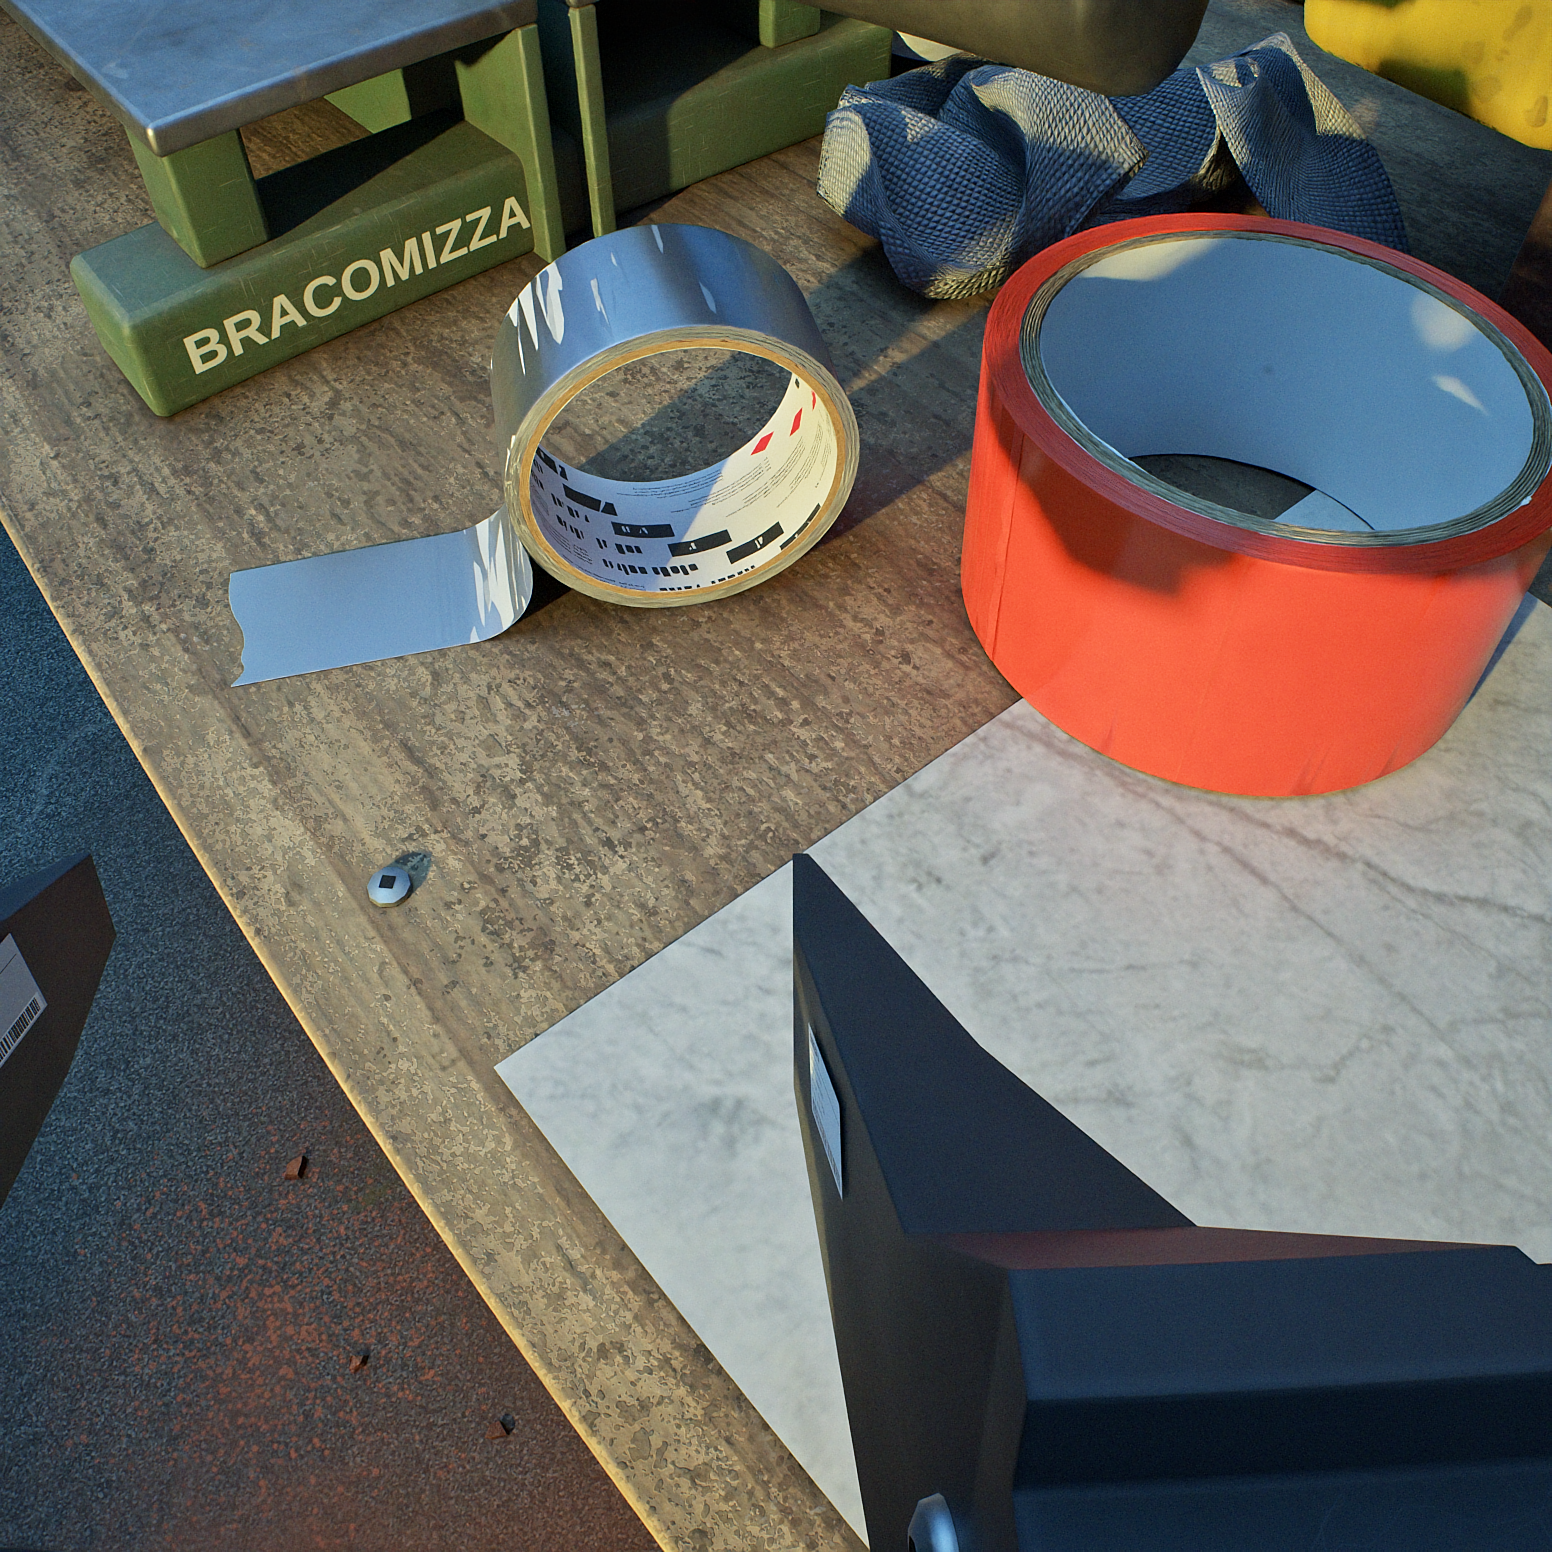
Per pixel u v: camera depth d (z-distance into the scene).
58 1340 0.975
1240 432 0.294
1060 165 0.321
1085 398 0.280
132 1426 0.938
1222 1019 0.215
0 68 0.447
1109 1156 0.077
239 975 1.173
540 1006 0.220
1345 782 0.239
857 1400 0.093
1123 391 0.285
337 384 0.322
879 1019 0.093
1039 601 0.236
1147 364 0.281
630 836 0.240
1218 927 0.226
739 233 0.361
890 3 0.199
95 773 1.312
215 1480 0.917
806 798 0.245
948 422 0.310
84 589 0.280
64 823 1.274
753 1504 0.173
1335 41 0.277
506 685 0.262
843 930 0.108
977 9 0.184
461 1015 0.219
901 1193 0.074
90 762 1.320
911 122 0.327
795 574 0.279
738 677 0.262
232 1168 1.064
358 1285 1.008
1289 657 0.211
